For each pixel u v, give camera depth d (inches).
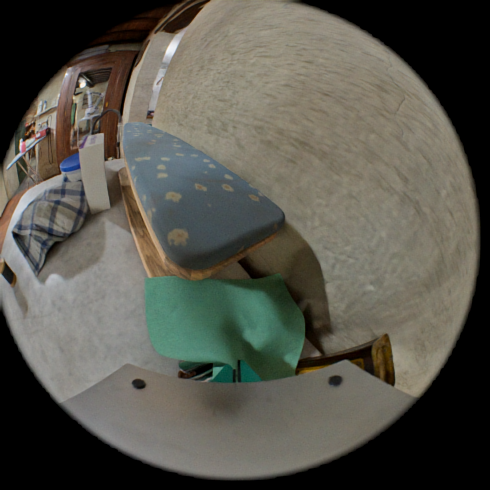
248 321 5.92
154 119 14.67
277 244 7.49
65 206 4.47
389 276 3.68
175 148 6.34
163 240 2.76
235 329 5.31
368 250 4.28
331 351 6.30
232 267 8.43
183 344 3.71
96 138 5.08
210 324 4.76
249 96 5.56
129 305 4.97
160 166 4.51
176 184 4.00
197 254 2.71
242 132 6.79
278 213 4.81
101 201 7.03
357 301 4.90
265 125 5.76
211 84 6.73
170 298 5.45
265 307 6.73
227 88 6.14
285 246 7.17
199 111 8.46
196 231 3.02
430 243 2.07
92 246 5.76
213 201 3.99
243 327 5.58
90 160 4.83
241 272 8.40
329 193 4.93
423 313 2.10
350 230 4.70
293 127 4.93
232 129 7.15
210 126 8.24
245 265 9.82
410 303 2.80
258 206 4.65
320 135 4.31
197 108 8.49
